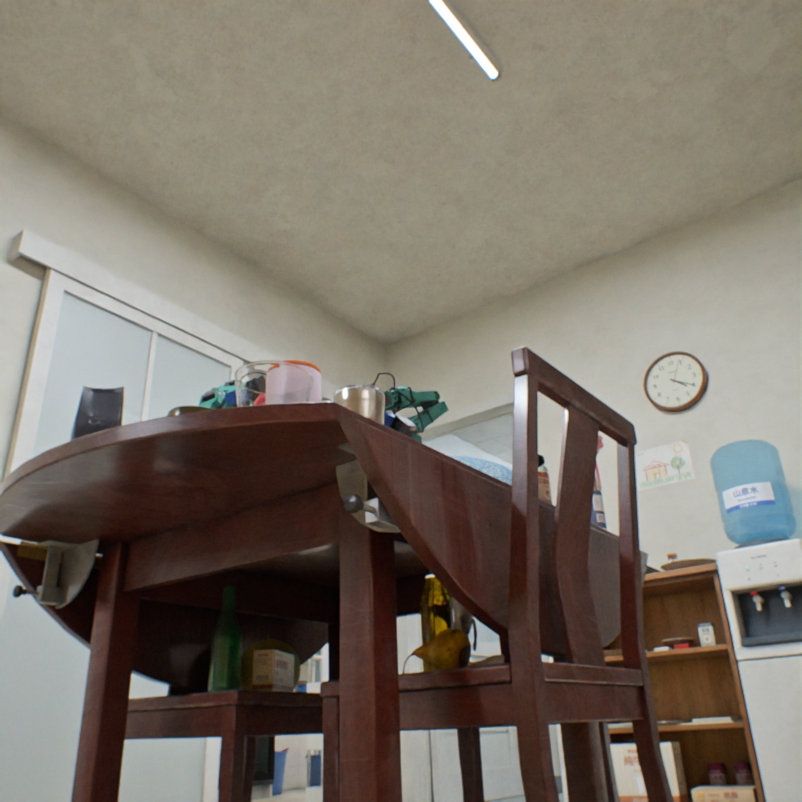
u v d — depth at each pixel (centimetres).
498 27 265.9
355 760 94.2
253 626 182.9
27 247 277.0
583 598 121.4
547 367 119.5
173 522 133.0
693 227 372.1
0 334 266.9
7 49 265.8
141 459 103.2
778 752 243.2
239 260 386.8
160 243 344.3
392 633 102.7
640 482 346.0
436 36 268.5
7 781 222.2
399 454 96.8
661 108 303.6
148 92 286.5
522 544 105.2
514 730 438.8
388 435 95.9
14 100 287.1
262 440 98.2
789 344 324.5
